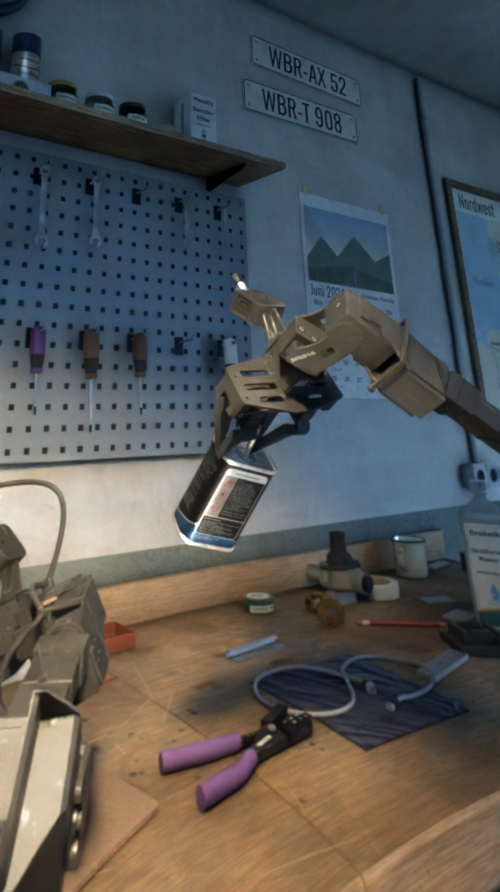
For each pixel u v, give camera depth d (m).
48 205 1.448
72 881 0.676
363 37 2.349
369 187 2.213
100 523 1.340
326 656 1.132
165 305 1.554
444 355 2.181
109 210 1.538
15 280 1.354
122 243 1.533
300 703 0.960
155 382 1.478
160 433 1.449
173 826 0.731
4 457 1.243
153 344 1.504
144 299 1.524
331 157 2.140
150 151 1.582
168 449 1.450
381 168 2.286
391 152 2.350
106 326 1.446
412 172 2.391
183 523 0.719
